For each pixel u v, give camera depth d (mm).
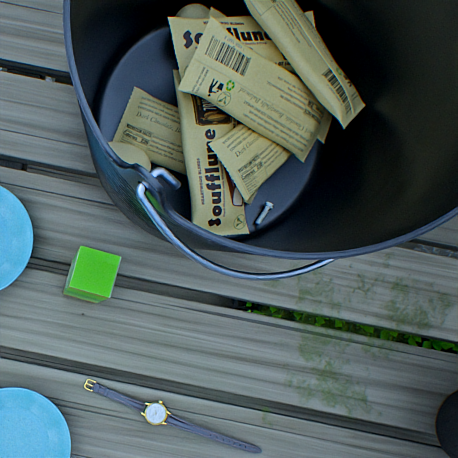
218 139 509
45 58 595
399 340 1059
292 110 508
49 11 596
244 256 591
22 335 589
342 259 591
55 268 1111
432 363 589
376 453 587
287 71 502
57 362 1108
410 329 589
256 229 586
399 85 494
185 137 524
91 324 589
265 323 589
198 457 587
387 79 506
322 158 584
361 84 536
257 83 492
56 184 592
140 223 540
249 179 514
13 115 594
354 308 590
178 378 588
